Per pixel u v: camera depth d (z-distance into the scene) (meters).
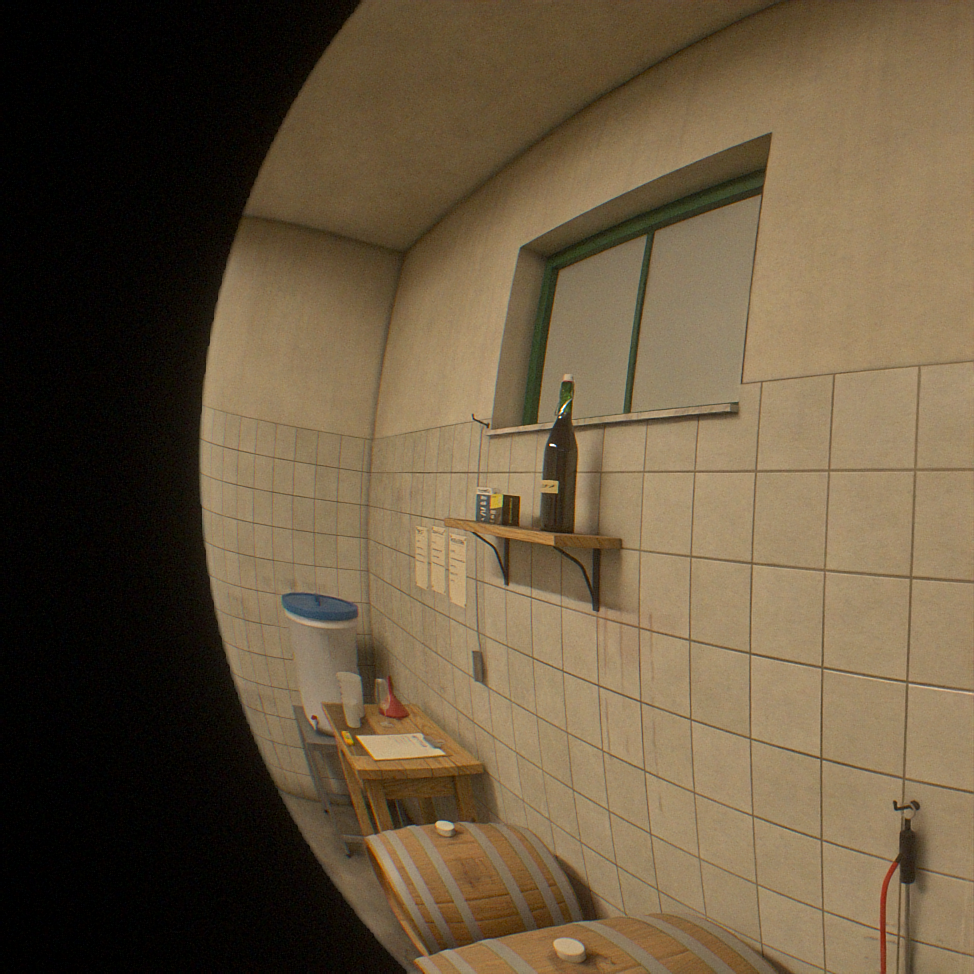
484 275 1.861
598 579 1.353
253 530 1.675
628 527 1.320
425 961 0.513
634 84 1.564
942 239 1.044
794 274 1.179
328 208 1.806
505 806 1.572
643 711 1.261
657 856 1.225
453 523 1.439
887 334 1.073
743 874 1.109
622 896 1.285
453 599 1.755
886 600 1.022
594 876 1.340
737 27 1.381
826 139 1.185
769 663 1.115
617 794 1.295
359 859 1.461
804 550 1.101
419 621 1.932
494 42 1.241
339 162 1.502
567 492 1.294
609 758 1.311
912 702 0.984
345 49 0.855
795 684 1.086
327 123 1.200
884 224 1.099
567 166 1.670
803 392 1.134
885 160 1.114
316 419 2.102
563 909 1.195
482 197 2.006
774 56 1.295
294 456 1.971
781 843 1.073
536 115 1.663
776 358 1.176
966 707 0.944
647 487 1.301
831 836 1.026
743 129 1.302
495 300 1.781
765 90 1.289
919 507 1.012
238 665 1.321
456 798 1.521
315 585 2.047
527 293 1.778
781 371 1.167
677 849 1.196
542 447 1.519
